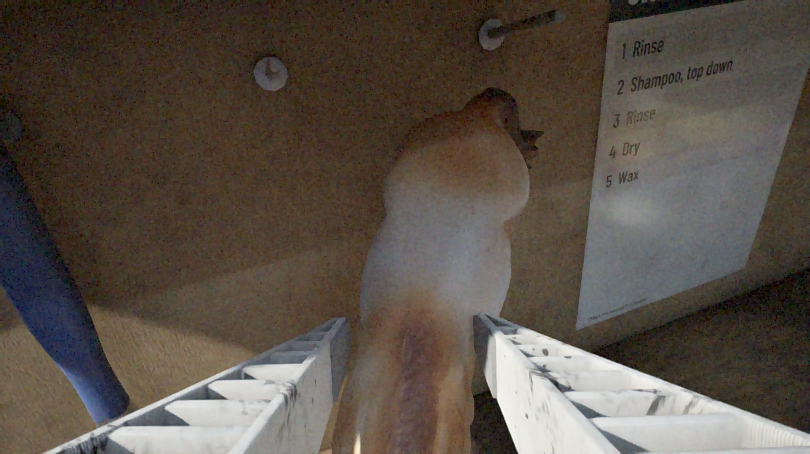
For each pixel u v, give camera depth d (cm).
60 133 21.4
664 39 29.6
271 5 21.8
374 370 11.7
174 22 20.9
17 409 27.2
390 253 13.8
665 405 6.0
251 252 27.4
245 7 21.5
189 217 25.2
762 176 39.2
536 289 36.7
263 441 5.4
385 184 14.9
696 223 39.2
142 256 25.4
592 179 33.3
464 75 26.5
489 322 11.4
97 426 23.3
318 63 23.7
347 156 26.5
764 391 36.5
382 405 10.6
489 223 13.5
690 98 32.6
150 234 25.0
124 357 27.9
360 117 25.7
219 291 27.9
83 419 28.9
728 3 29.9
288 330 30.8
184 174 24.1
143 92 21.8
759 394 36.3
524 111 28.9
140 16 20.4
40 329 20.1
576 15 27.0
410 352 11.4
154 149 23.1
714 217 39.6
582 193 33.6
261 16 21.9
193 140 23.5
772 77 34.2
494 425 37.2
